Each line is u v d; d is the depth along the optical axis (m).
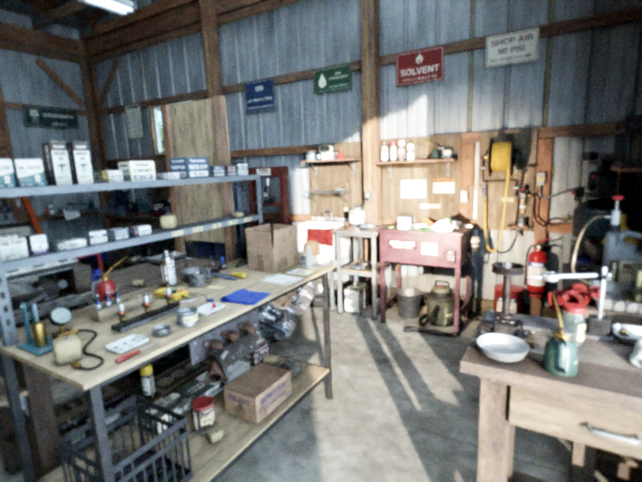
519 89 3.382
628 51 2.975
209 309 1.703
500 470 1.299
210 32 4.768
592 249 2.341
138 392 2.330
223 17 4.791
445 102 3.704
